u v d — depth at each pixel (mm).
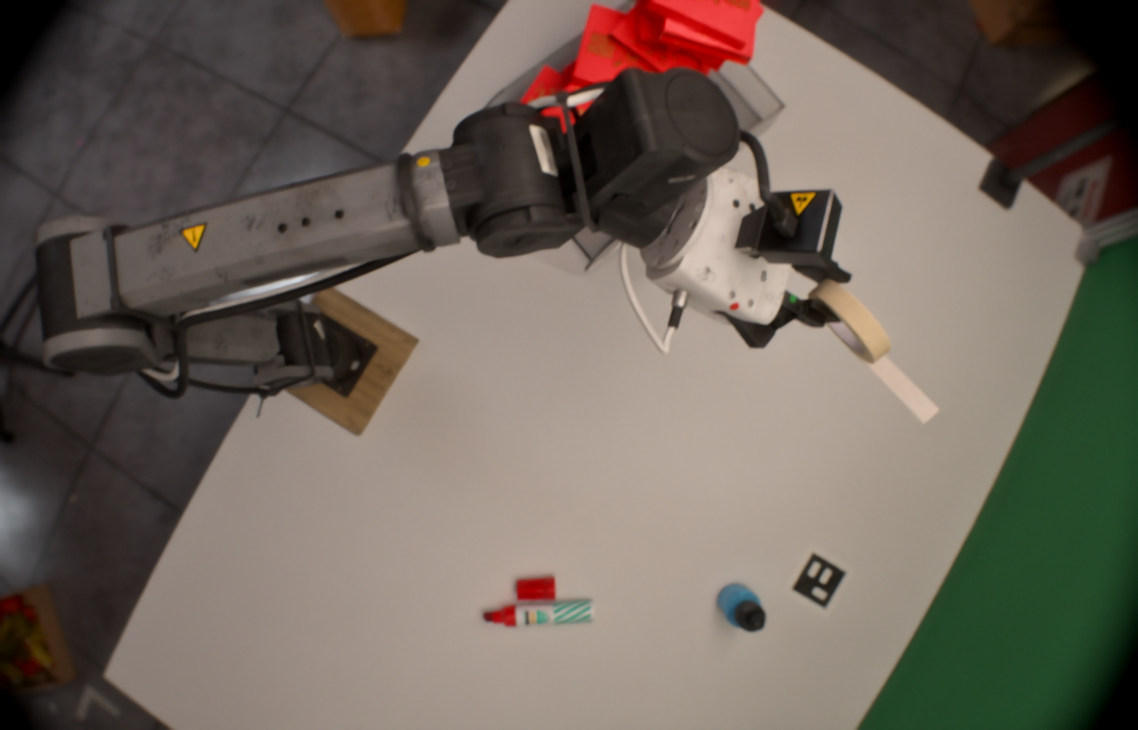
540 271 748
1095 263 739
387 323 728
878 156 762
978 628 634
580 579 730
